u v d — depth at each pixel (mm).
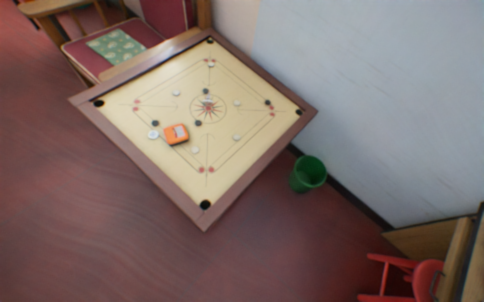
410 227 1366
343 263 1488
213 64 1233
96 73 1342
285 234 1500
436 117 937
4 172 1377
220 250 1388
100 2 2114
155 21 1521
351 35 945
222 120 1096
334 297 1391
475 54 748
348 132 1286
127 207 1400
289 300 1340
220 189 946
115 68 1155
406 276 1481
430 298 1057
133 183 1468
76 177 1425
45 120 1548
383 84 987
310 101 1323
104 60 1383
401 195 1331
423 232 1323
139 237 1341
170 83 1136
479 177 986
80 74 1579
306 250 1480
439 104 900
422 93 912
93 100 1015
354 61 1005
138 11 1952
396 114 1036
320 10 962
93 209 1364
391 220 1534
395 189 1331
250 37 1311
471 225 1052
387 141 1157
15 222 1281
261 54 1339
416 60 855
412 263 1194
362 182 1478
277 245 1461
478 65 761
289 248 1466
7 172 1379
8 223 1275
